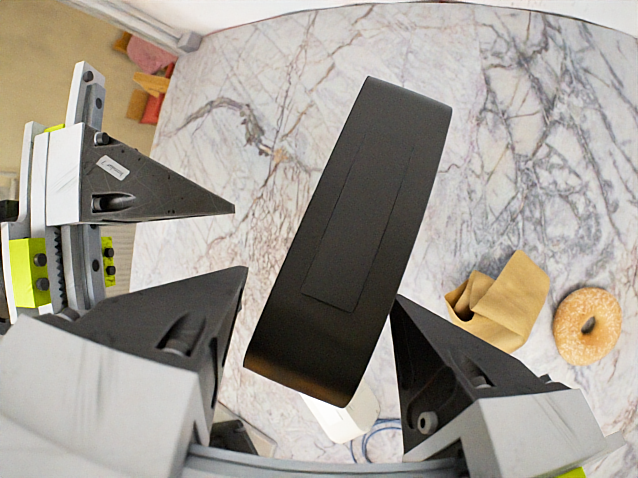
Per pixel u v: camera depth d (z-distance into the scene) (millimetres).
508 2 255
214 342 64
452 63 307
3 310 91
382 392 346
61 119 1061
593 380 221
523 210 274
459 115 306
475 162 299
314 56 401
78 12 902
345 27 377
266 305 92
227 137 481
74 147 93
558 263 253
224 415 466
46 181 93
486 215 294
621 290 213
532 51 256
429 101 105
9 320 103
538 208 265
